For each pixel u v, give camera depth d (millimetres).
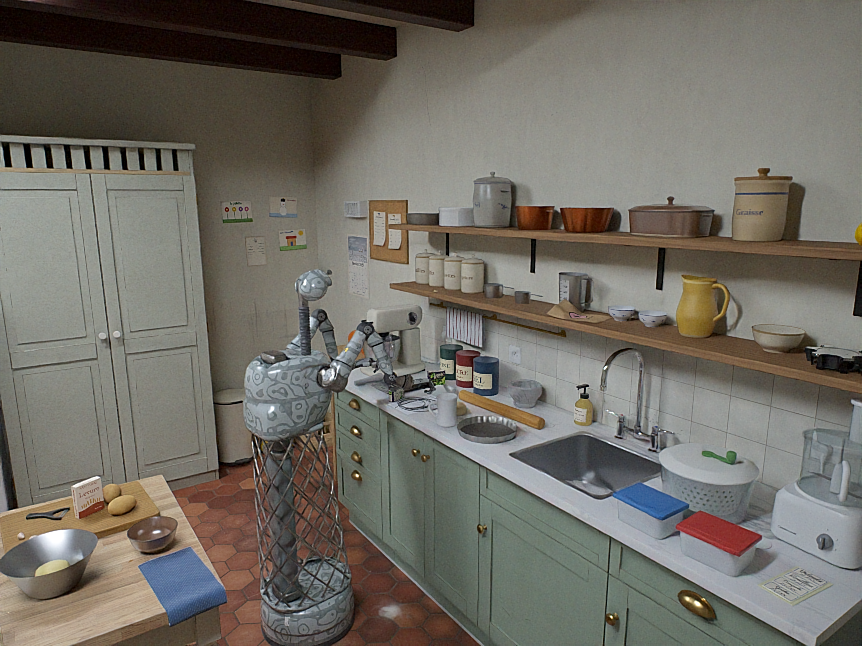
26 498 3352
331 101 4126
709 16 1905
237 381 4430
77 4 2525
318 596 2487
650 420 2268
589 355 2478
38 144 3132
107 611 1528
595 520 1732
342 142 4065
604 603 1794
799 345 1801
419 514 2644
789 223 1783
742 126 1862
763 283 1867
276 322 4523
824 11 1643
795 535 1564
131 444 3616
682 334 1969
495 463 2097
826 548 1499
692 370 2098
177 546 1816
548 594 2010
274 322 4514
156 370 3628
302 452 2353
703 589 1509
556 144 2496
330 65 3901
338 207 4233
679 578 1564
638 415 2221
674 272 2116
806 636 1273
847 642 1405
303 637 2427
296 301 4585
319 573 2669
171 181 3497
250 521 3456
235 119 4113
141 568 1700
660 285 2159
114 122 3714
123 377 3529
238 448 4174
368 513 3093
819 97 1678
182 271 3617
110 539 1855
